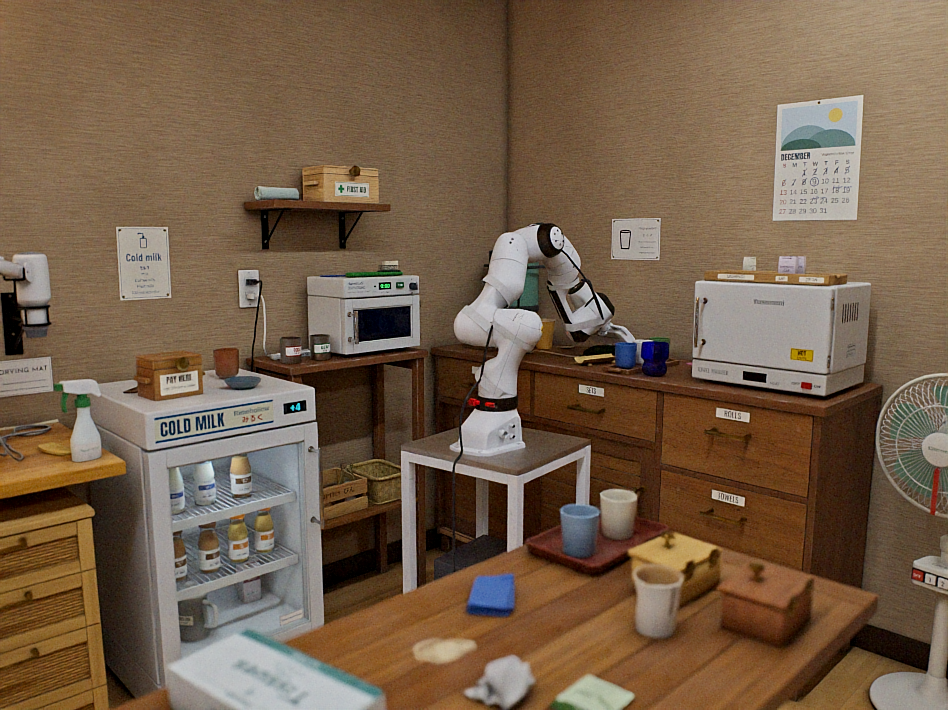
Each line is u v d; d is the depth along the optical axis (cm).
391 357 250.6
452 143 297.9
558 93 297.1
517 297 219.7
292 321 256.3
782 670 92.1
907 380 216.3
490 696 86.5
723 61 247.0
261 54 238.4
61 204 202.6
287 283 253.5
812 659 94.8
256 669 83.4
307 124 252.5
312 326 253.3
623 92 275.8
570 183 297.3
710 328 218.2
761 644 98.3
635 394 232.6
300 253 255.8
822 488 197.8
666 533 115.5
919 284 211.6
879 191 216.8
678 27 257.3
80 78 202.5
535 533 269.5
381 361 247.9
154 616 184.8
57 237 202.8
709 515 213.0
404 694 87.7
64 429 198.6
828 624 103.2
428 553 307.1
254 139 239.9
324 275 248.6
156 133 218.3
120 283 215.6
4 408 197.8
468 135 303.3
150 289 221.8
